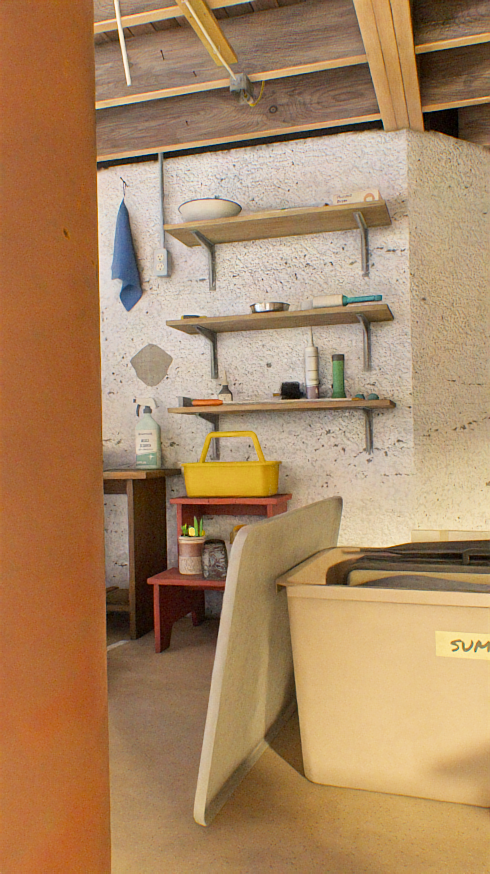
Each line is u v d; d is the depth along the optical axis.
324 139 2.720
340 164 2.703
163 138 2.791
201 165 2.863
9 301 0.226
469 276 2.792
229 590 1.245
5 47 0.226
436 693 1.357
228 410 2.558
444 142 2.726
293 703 1.887
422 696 1.366
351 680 1.411
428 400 2.668
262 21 2.256
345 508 2.684
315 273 2.723
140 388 2.930
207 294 2.842
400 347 2.633
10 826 0.223
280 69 2.239
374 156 2.665
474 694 1.333
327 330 2.708
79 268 0.248
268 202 2.780
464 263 2.779
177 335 2.882
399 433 2.635
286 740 1.668
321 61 2.202
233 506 2.750
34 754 0.228
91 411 0.254
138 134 2.822
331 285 2.698
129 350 2.944
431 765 1.368
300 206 2.743
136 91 2.381
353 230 2.685
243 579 1.336
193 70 2.323
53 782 0.232
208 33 1.992
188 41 2.327
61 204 0.240
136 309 2.934
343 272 2.686
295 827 1.289
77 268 0.247
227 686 1.343
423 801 1.372
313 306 2.489
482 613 1.320
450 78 2.483
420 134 2.662
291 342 2.752
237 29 2.280
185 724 1.777
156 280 2.916
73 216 0.245
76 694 0.241
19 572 0.226
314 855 1.200
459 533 1.754
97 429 0.259
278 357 2.766
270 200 2.779
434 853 1.199
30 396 0.229
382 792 1.405
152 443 2.775
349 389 2.685
